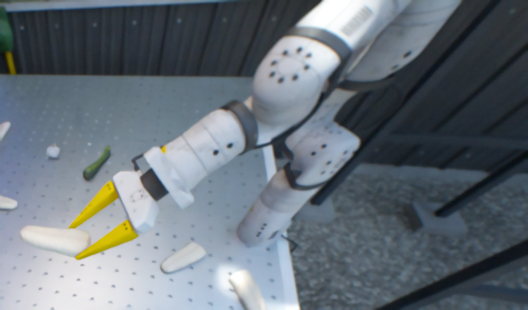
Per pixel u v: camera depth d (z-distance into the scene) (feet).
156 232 2.826
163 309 2.399
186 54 5.314
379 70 1.392
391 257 5.163
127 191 1.486
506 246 5.033
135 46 5.412
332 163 1.799
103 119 3.932
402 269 5.024
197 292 2.445
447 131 5.290
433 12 1.182
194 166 1.257
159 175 1.201
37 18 5.430
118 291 2.533
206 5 4.685
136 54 5.517
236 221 2.788
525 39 4.130
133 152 3.498
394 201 5.783
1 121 4.192
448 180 5.906
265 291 2.383
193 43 5.139
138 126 3.761
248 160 3.207
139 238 2.811
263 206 2.297
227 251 2.623
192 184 1.325
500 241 5.093
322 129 1.791
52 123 4.019
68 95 4.365
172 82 4.231
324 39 0.959
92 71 5.977
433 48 4.440
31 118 4.167
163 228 2.842
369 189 6.009
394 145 5.706
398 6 0.936
